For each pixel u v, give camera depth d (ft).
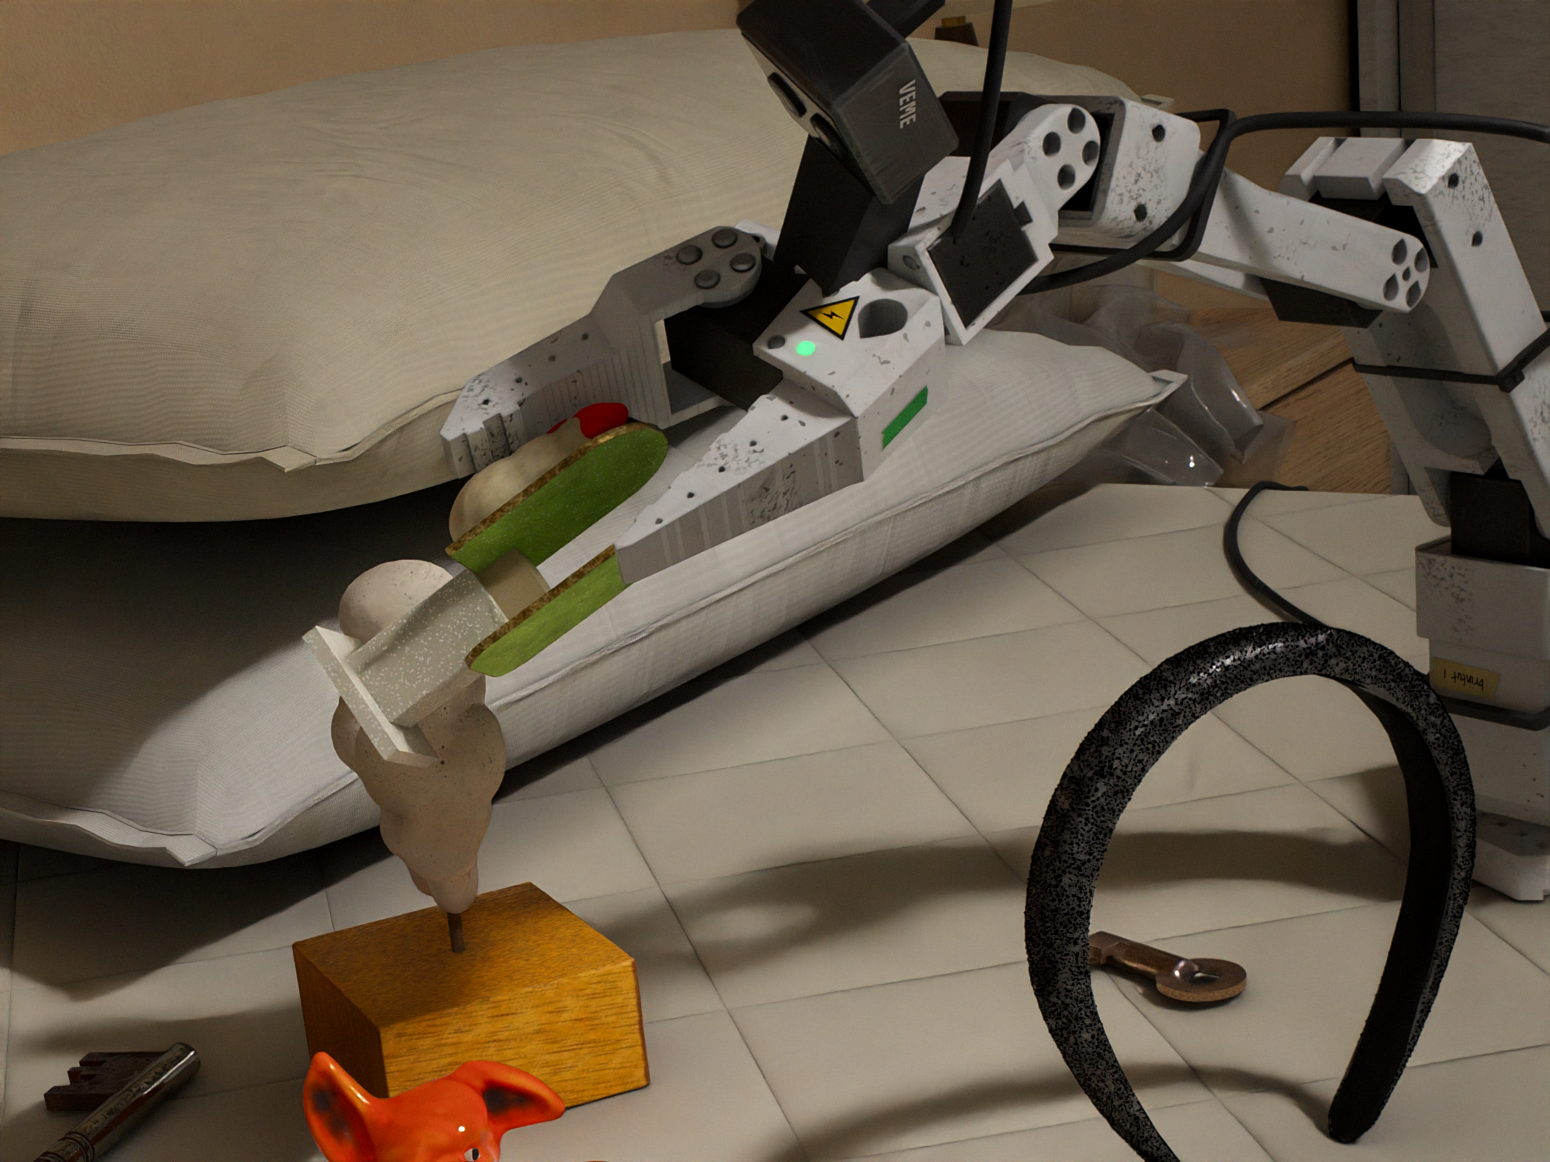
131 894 3.701
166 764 3.377
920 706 3.952
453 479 3.589
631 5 6.390
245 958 3.439
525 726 3.698
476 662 2.440
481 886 3.550
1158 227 2.514
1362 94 9.142
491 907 3.089
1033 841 3.430
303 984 3.069
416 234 3.401
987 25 7.525
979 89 4.287
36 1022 3.345
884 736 3.857
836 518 4.132
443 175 3.568
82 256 3.495
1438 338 2.901
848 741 3.859
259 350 3.207
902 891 3.343
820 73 2.212
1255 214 2.584
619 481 2.461
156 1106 3.056
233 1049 3.191
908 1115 2.809
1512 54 8.972
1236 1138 2.670
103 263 3.463
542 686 3.674
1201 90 8.463
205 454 3.163
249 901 3.616
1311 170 2.788
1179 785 3.534
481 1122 2.448
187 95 5.411
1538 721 2.947
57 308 3.418
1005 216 2.399
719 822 3.641
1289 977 2.978
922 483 4.272
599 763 3.920
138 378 3.282
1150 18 8.181
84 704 3.499
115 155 3.892
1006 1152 2.709
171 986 3.390
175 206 3.574
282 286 3.300
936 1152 2.729
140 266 3.425
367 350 3.203
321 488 3.172
